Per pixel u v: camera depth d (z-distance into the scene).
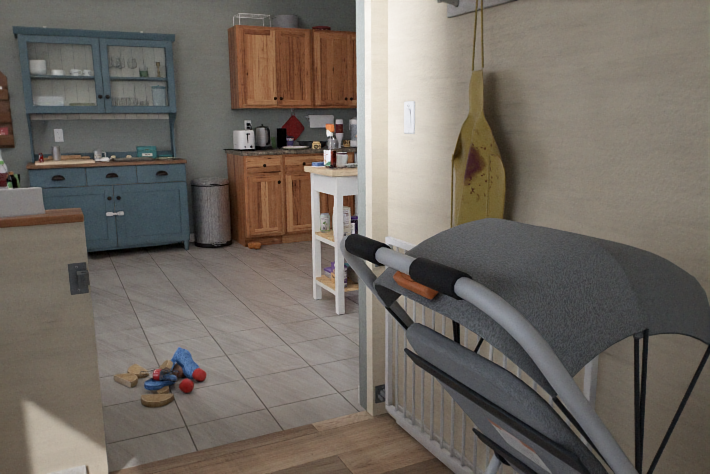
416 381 2.296
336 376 2.900
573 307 0.679
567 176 1.524
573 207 1.515
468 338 1.969
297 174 5.891
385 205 2.363
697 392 1.261
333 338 3.404
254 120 6.250
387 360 2.391
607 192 1.418
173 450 2.264
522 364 0.654
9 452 1.920
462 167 1.875
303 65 6.050
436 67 1.987
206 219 5.804
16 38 5.227
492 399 0.802
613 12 1.357
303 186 5.942
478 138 1.696
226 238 5.926
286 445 2.290
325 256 5.446
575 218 1.513
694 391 1.267
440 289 0.657
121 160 5.355
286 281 4.616
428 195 2.101
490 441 1.064
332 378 2.878
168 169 5.537
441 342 0.838
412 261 0.711
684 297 0.754
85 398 1.993
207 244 5.848
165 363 2.838
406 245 2.175
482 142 1.694
